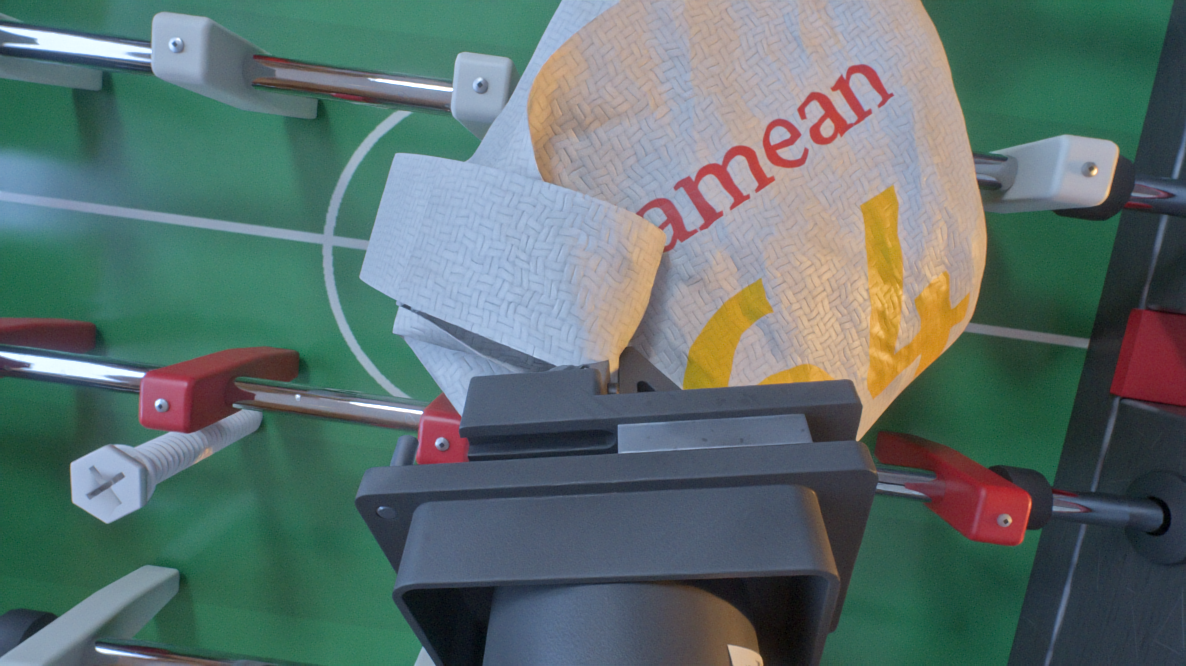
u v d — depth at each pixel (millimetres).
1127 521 301
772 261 210
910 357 237
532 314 186
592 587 119
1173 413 314
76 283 378
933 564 393
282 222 371
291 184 368
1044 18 347
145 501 279
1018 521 275
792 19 216
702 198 204
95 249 375
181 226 372
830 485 127
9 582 407
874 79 221
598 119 200
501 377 155
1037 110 354
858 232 219
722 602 124
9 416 391
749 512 124
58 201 372
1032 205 279
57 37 279
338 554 400
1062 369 374
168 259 375
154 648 327
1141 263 343
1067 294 368
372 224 370
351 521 396
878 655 402
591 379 151
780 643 163
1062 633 362
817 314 216
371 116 361
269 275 375
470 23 353
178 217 372
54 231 374
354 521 396
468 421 146
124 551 402
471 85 254
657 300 208
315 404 301
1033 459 382
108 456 274
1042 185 262
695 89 205
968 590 395
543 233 183
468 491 132
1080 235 363
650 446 137
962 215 231
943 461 308
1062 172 254
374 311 377
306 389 304
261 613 407
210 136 365
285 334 380
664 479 127
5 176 370
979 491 277
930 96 226
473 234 192
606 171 203
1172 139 333
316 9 353
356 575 402
